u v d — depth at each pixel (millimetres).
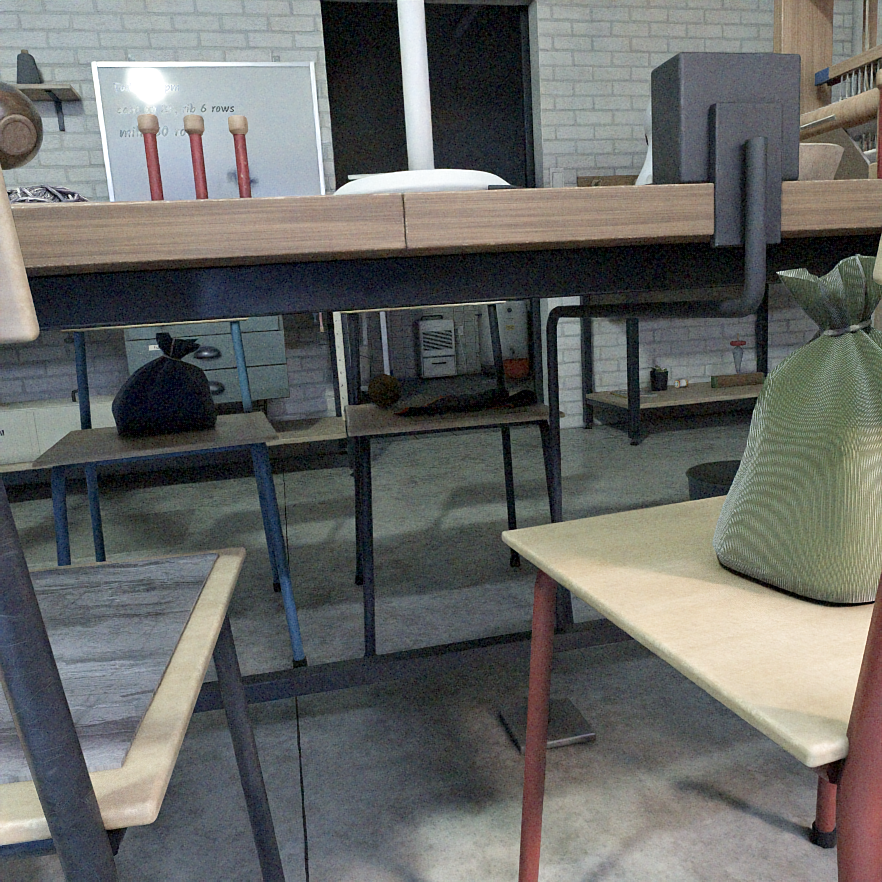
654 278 663
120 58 3055
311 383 3449
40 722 285
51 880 887
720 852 865
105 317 569
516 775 1033
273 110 3203
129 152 3107
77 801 300
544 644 664
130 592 570
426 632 1509
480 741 1120
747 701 370
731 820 916
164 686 424
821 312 502
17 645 274
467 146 6707
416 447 3518
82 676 436
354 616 1611
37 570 645
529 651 1099
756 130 575
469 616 1573
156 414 1390
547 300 3639
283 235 514
